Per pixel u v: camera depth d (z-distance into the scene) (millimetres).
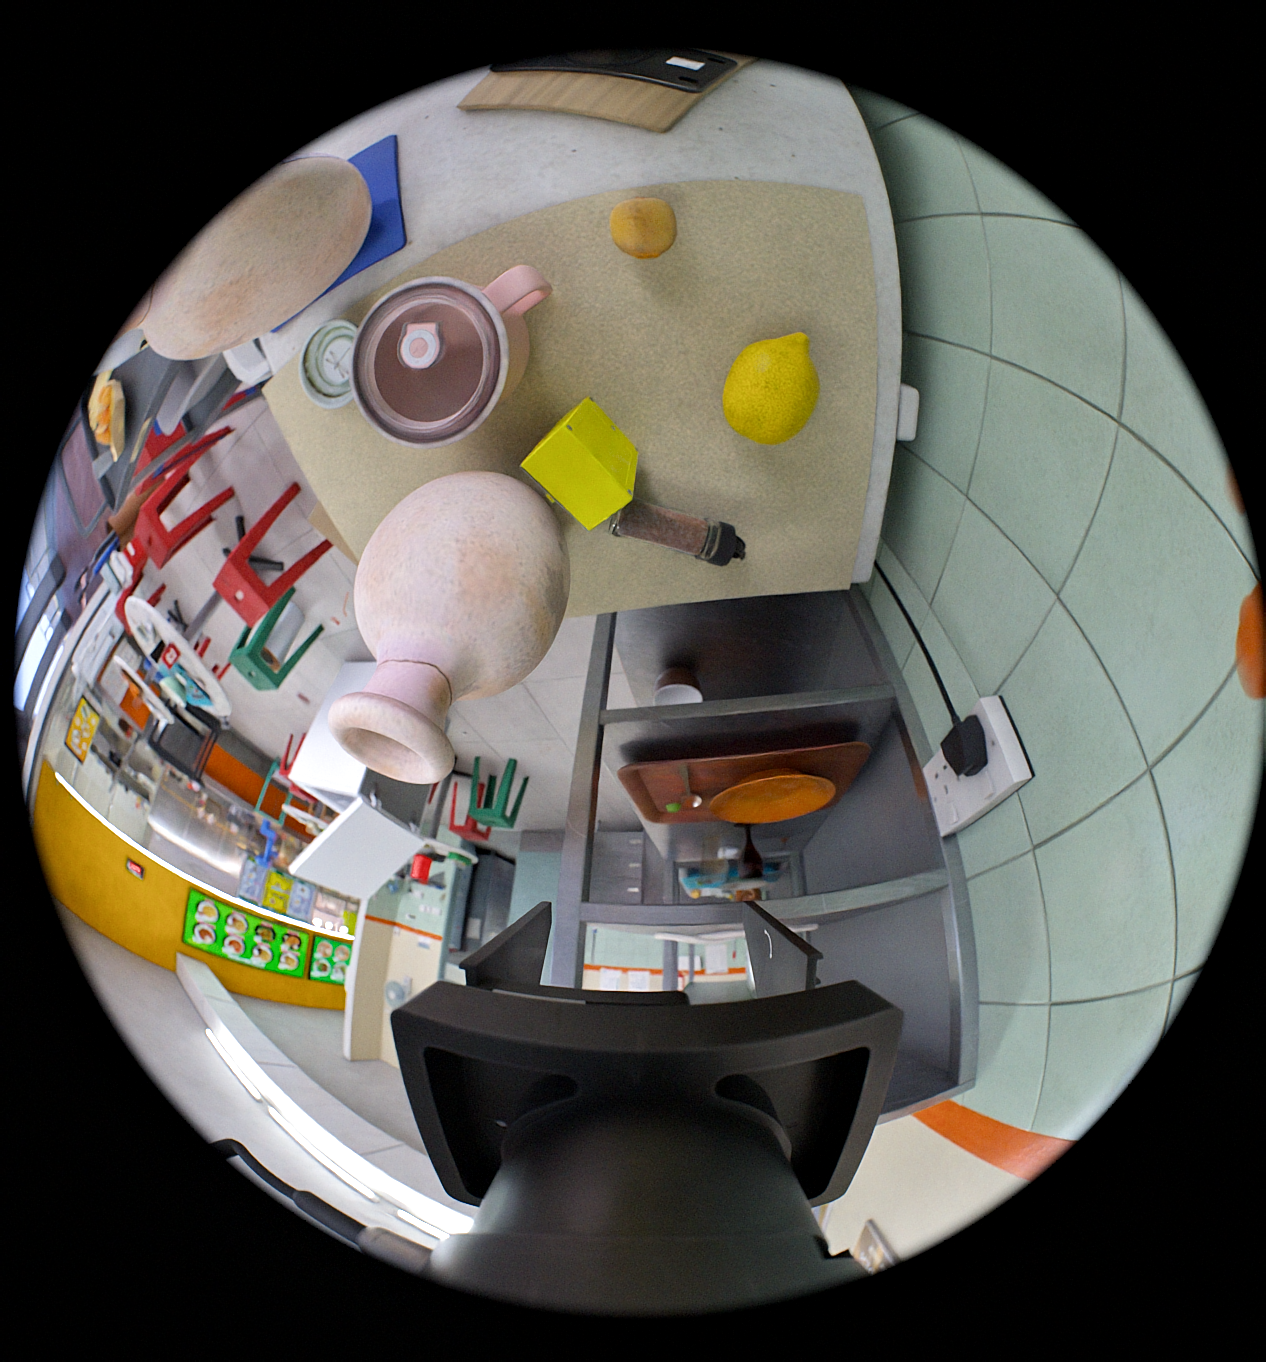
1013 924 193
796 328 212
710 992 1278
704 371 255
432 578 208
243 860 3006
